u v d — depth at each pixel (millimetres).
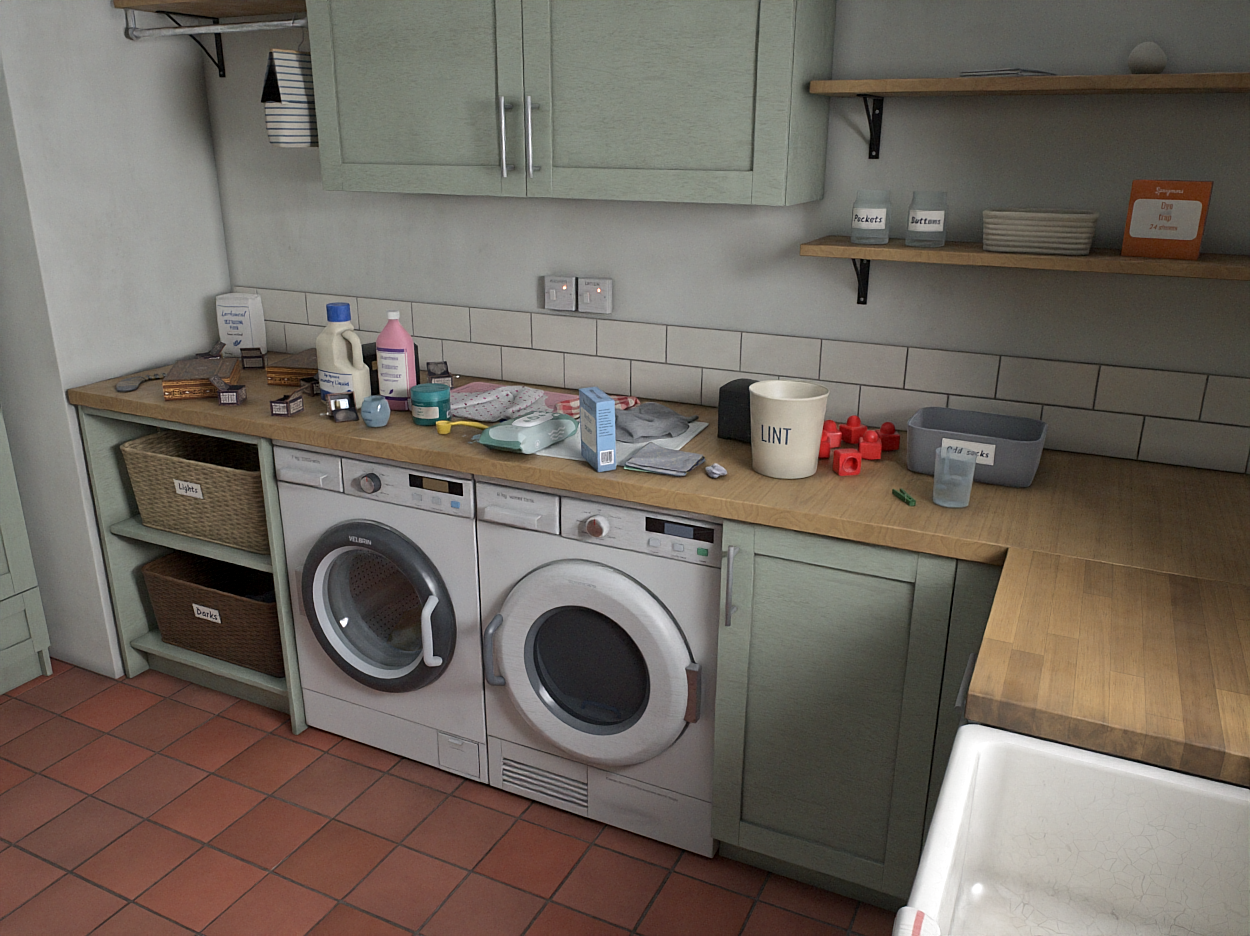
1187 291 1965
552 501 2096
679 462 2029
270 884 2139
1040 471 2022
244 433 2391
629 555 2057
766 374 2405
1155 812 1133
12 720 2733
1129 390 2055
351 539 2340
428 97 2258
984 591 1713
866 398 2308
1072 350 2090
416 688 2408
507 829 2315
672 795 2195
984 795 1214
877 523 1746
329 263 2915
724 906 2084
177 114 2854
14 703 2815
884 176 2156
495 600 2256
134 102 2724
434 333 2807
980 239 2107
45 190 2533
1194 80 1671
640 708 2127
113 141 2685
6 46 2393
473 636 2319
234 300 2920
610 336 2560
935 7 2016
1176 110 1886
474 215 2646
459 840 2276
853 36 2101
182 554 2977
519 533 2169
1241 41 1811
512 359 2715
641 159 2075
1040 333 2108
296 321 3027
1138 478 1982
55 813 2359
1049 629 1371
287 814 2361
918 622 1782
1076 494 1892
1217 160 1880
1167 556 1612
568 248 2550
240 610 2686
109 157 2681
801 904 2089
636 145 2070
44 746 2618
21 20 2416
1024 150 2020
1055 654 1305
